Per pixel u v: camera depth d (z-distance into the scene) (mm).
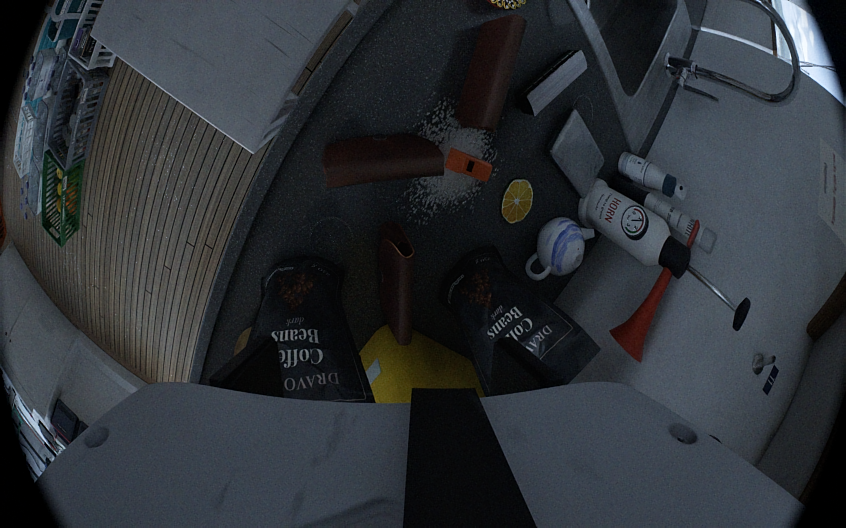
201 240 1031
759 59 194
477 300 337
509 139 347
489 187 368
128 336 985
